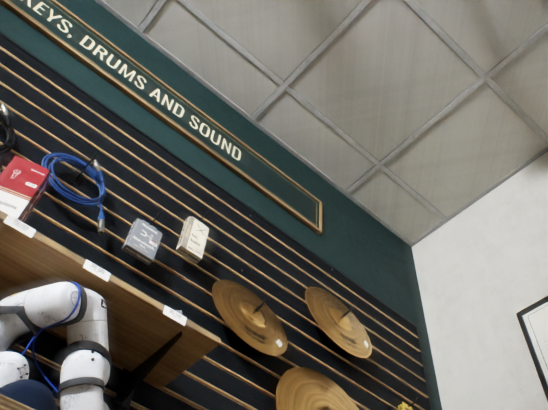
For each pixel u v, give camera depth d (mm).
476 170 2847
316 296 2137
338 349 2085
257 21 2457
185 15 2457
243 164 2430
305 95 2651
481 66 2524
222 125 2539
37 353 1296
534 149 2759
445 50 2489
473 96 2610
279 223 2369
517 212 2678
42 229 1510
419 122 2704
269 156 2665
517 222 2641
